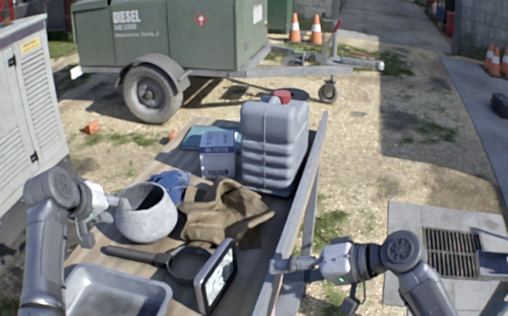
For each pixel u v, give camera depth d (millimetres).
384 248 567
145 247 890
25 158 1969
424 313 493
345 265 586
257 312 644
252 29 3314
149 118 3318
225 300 762
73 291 726
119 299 745
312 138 1333
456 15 5264
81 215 614
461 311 1616
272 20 5984
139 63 3323
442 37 6732
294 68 3169
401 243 552
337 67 3216
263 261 857
